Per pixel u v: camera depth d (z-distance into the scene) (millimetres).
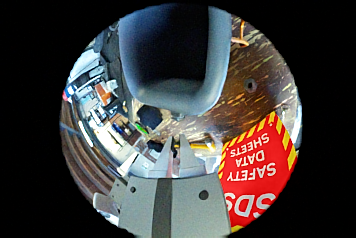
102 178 846
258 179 56
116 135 3030
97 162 1185
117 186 71
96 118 1937
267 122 98
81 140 872
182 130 349
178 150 599
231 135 225
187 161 73
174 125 350
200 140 340
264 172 52
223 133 239
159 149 621
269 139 78
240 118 166
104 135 2515
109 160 2245
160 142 681
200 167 60
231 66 95
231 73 107
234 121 184
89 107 1989
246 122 161
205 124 254
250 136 151
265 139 91
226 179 143
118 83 338
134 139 3546
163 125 403
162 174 63
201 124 263
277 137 55
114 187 66
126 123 3205
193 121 272
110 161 2262
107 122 2842
